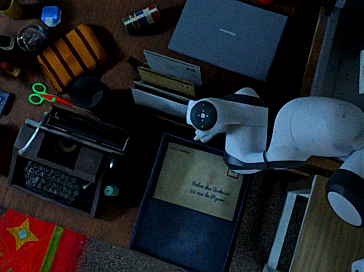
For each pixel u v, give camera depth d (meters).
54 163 1.481
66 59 1.619
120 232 1.496
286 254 2.090
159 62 1.403
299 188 1.639
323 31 1.453
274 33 1.553
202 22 1.598
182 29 1.603
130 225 1.496
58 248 2.237
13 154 1.535
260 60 1.539
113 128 1.448
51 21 1.672
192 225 1.366
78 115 1.470
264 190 2.169
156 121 1.564
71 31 1.651
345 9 1.427
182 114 1.471
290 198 2.014
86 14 1.694
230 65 1.549
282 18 1.561
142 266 2.167
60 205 1.518
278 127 0.952
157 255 1.360
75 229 1.518
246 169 1.110
